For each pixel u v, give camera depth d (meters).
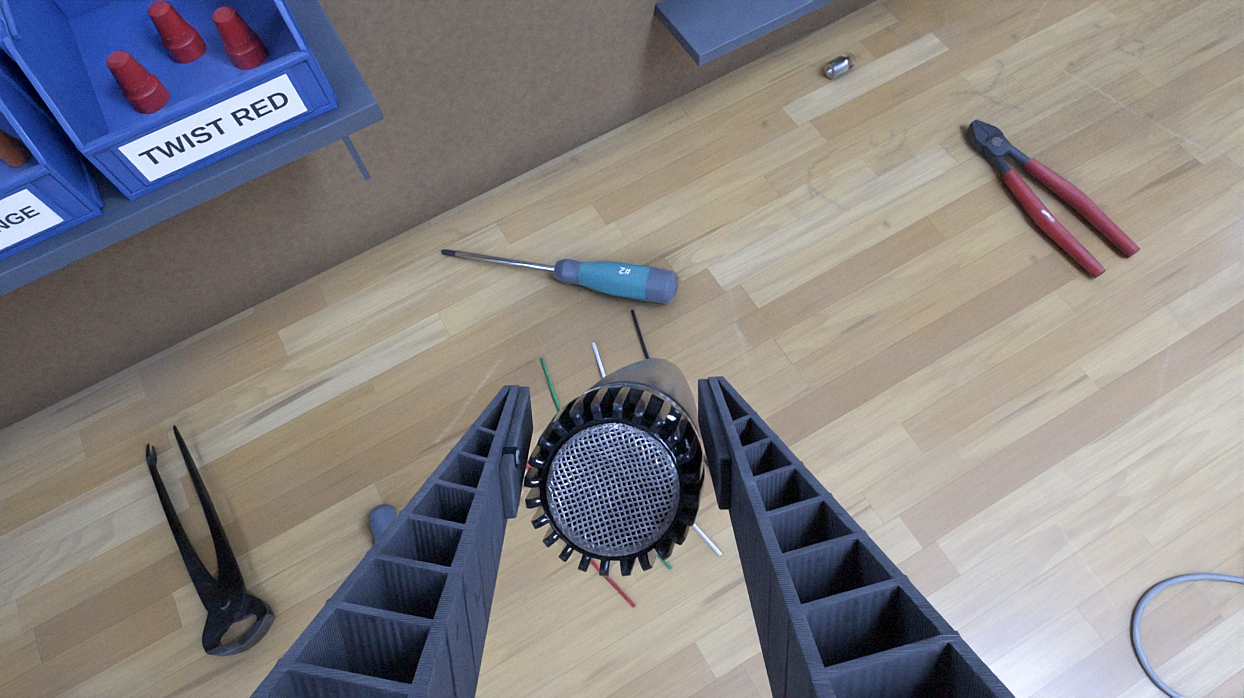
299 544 0.600
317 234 0.660
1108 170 0.698
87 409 0.659
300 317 0.684
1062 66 0.750
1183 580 0.548
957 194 0.697
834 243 0.683
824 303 0.659
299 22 0.410
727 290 0.670
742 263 0.680
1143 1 0.778
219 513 0.614
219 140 0.362
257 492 0.619
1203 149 0.701
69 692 0.565
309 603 0.581
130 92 0.374
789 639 0.085
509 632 0.564
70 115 0.338
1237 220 0.669
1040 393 0.615
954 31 0.776
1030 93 0.739
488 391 0.644
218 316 0.678
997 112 0.732
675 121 0.750
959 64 0.758
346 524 0.604
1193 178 0.689
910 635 0.087
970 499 0.584
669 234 0.697
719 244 0.690
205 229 0.596
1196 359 0.619
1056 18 0.775
